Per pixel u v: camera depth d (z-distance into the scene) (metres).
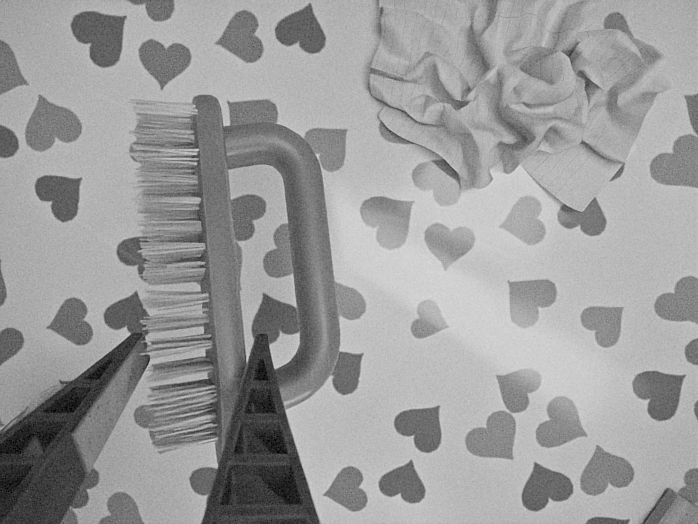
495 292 0.310
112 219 0.306
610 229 0.307
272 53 0.298
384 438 0.317
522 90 0.257
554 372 0.314
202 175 0.180
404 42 0.286
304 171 0.209
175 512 0.321
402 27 0.282
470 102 0.272
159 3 0.296
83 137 0.302
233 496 0.127
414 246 0.307
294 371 0.196
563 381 0.314
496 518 0.322
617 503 0.321
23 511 0.113
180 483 0.320
